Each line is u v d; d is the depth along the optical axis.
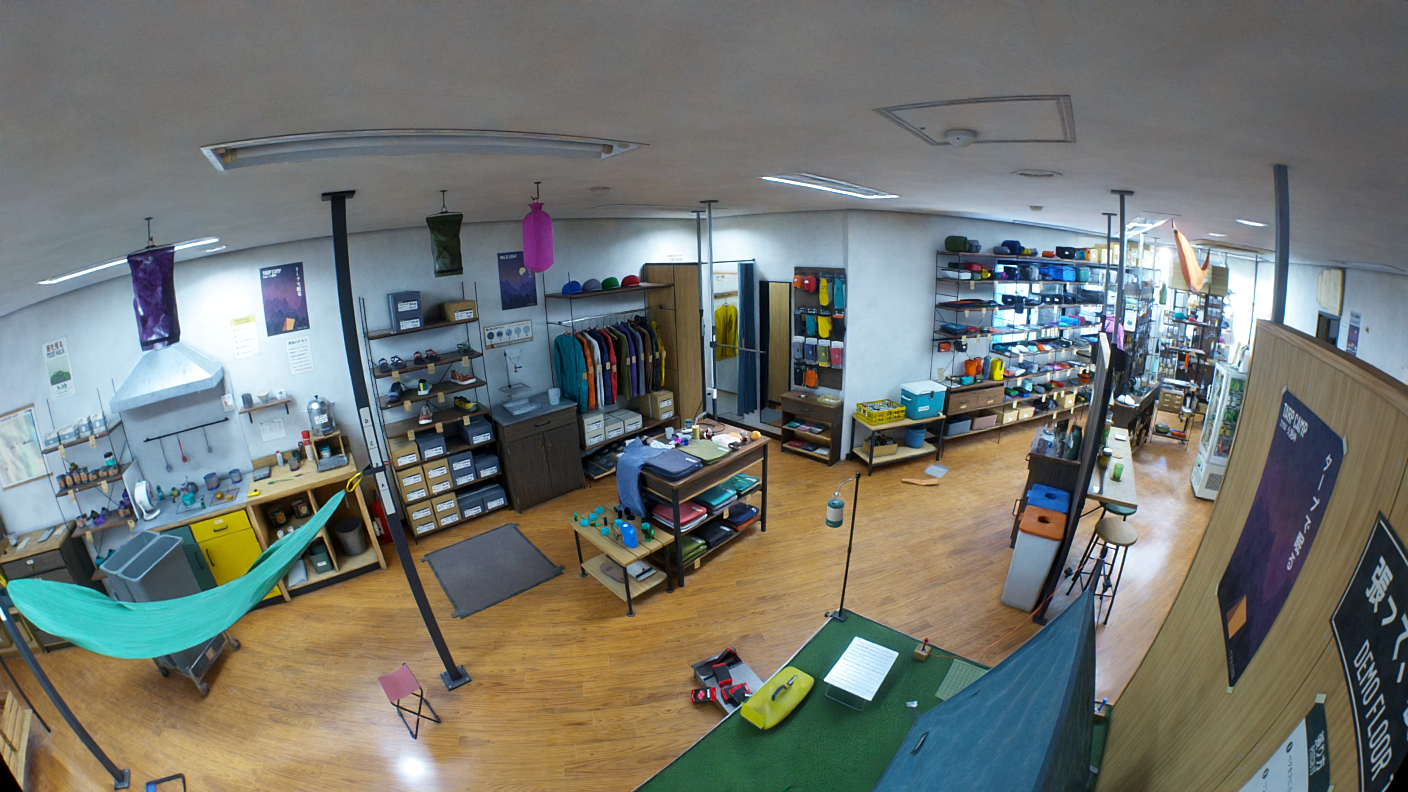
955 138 1.153
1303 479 0.411
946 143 1.305
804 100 0.993
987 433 5.100
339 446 3.066
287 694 1.593
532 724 1.844
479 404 3.824
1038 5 0.415
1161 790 0.449
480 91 0.784
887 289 4.422
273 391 2.642
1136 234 3.905
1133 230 3.650
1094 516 3.127
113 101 0.238
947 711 1.225
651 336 4.675
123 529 1.590
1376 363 1.066
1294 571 0.354
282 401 2.591
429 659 2.164
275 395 2.656
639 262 5.043
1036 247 4.799
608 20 0.570
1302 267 2.531
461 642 2.344
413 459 3.249
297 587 2.400
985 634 2.236
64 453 1.070
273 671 1.707
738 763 1.326
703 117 1.147
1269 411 0.635
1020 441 4.782
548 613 2.681
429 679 2.017
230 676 1.515
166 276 0.911
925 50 0.645
